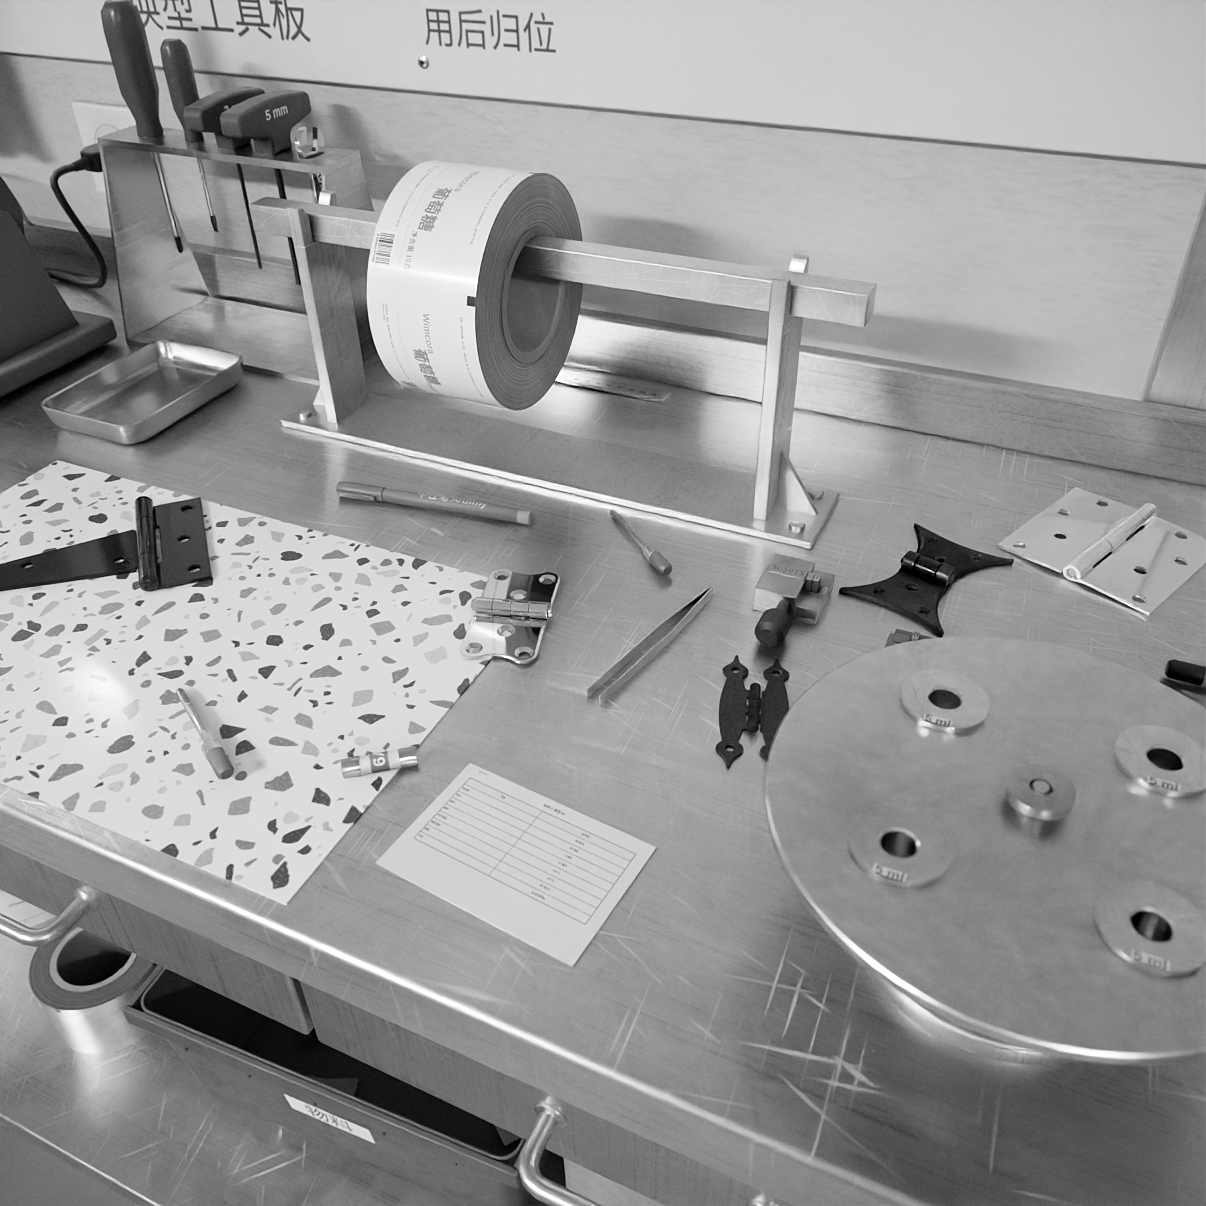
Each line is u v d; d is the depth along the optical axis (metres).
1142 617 0.644
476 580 0.685
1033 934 0.376
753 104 0.746
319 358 0.816
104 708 0.597
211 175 1.003
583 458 0.795
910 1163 0.395
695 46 0.741
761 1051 0.430
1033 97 0.672
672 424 0.846
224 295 1.059
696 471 0.777
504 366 0.716
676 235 0.839
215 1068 1.018
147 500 0.748
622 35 0.758
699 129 0.785
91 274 1.124
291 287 1.016
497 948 0.471
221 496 0.774
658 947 0.470
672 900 0.489
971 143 0.714
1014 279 0.750
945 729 0.455
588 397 0.886
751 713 0.576
